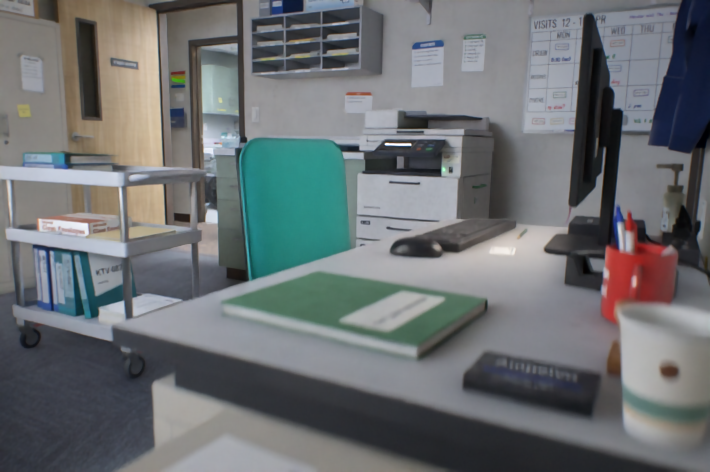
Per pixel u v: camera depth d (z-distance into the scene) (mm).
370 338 606
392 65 3702
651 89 2991
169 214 5003
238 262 3815
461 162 2842
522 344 630
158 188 4821
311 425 552
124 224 2147
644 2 2959
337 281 830
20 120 3477
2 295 3461
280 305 703
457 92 3515
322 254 1500
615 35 3038
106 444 1788
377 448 517
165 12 4667
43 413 1983
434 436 487
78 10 4006
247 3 4198
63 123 3723
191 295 3530
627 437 431
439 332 618
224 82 9164
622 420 458
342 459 476
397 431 504
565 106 3211
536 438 437
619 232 737
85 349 2594
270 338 636
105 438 1824
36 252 2540
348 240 1620
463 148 2849
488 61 3395
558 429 442
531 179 3368
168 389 644
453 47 3487
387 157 3477
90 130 4180
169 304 2462
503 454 453
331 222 1528
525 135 3350
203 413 621
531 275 968
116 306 2414
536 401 479
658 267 669
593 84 1004
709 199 1578
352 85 3866
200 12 6175
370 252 1150
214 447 489
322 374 540
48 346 2624
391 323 639
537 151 3329
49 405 2043
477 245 1250
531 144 3340
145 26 4543
